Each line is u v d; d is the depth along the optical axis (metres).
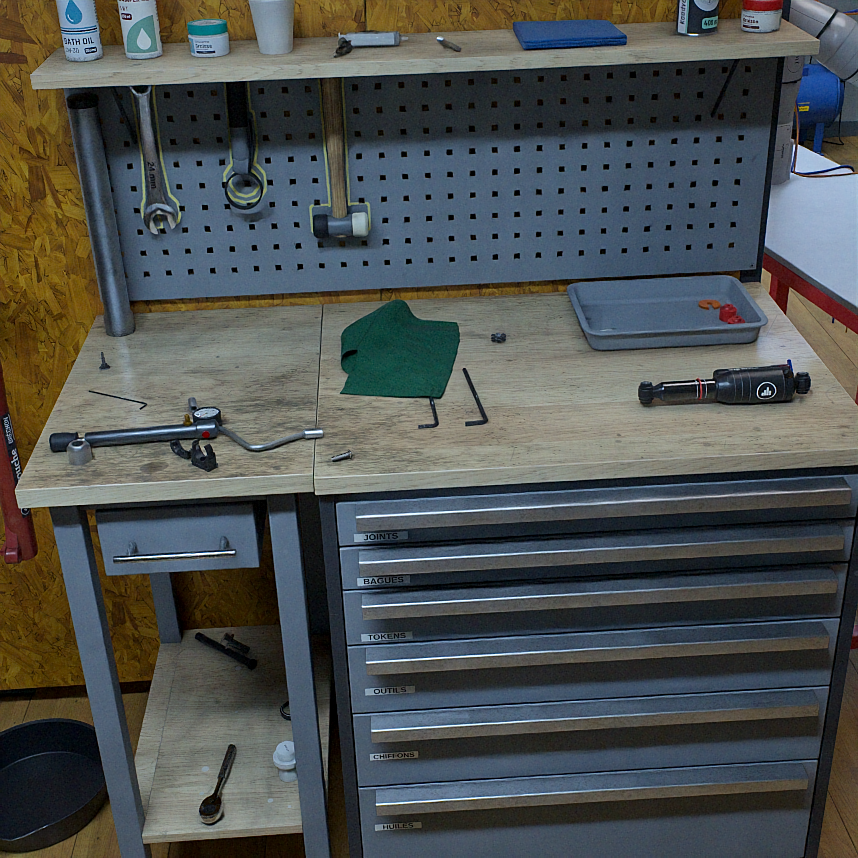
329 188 2.073
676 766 1.951
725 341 1.973
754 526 1.742
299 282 2.149
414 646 1.804
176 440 1.722
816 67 5.821
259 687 2.309
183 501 1.710
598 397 1.832
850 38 2.235
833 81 5.778
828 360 3.976
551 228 2.129
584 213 2.121
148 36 1.839
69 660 2.532
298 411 1.822
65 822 2.250
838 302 2.291
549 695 1.868
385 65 1.802
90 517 2.373
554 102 2.026
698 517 1.729
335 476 1.652
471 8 1.965
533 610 1.790
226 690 2.305
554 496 1.687
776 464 1.680
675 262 2.172
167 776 2.113
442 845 2.004
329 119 1.987
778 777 1.934
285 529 1.735
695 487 1.697
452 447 1.711
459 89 2.007
